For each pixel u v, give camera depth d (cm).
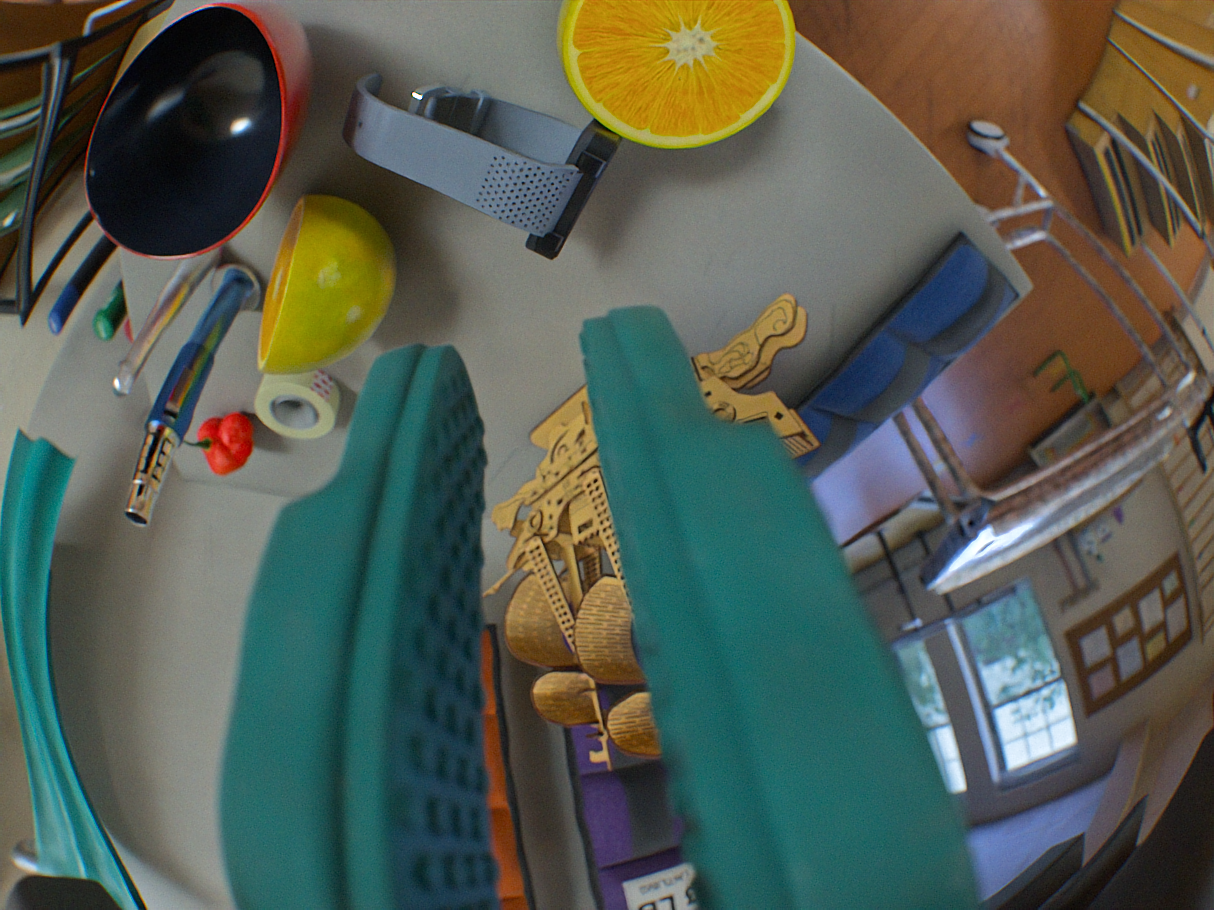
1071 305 151.9
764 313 24.3
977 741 282.7
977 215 24.2
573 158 13.8
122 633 21.4
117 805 9.7
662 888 26.3
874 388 33.8
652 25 11.2
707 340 30.9
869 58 74.0
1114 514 213.5
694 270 26.0
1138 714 148.9
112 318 27.3
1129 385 219.9
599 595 25.8
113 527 25.1
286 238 17.0
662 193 21.7
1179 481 169.9
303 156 16.0
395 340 26.0
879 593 410.1
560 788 33.1
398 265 22.1
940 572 65.1
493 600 40.9
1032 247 123.2
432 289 23.8
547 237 15.6
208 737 21.9
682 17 11.0
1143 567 192.3
